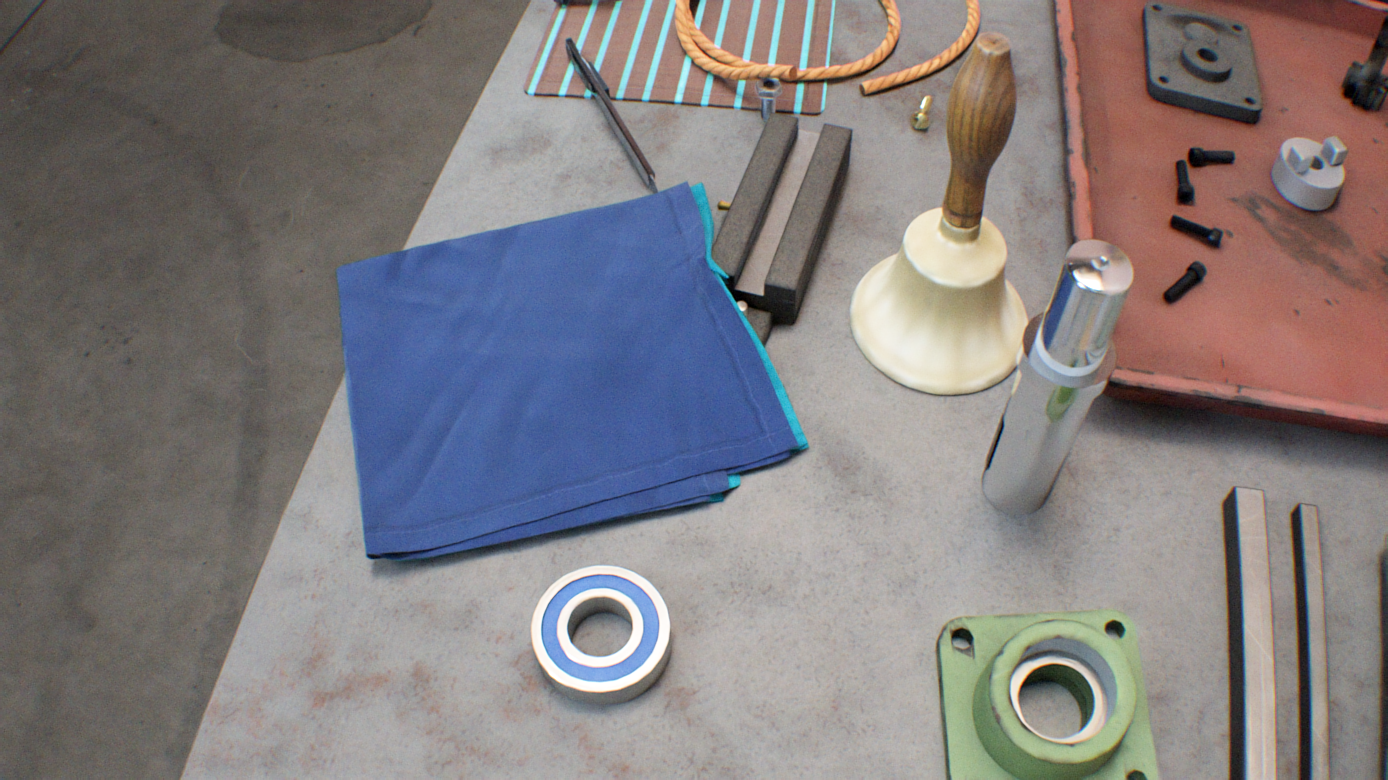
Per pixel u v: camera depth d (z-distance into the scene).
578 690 0.407
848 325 0.514
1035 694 0.413
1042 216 0.550
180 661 1.270
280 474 1.418
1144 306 0.513
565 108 0.604
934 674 0.420
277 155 1.763
